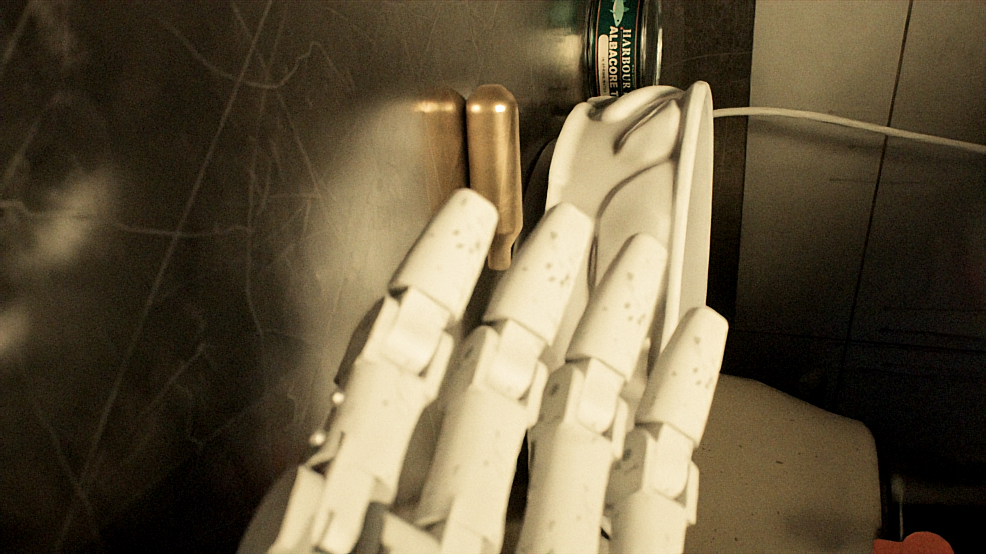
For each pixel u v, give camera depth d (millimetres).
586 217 163
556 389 156
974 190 658
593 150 343
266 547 101
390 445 121
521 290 151
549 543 131
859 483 560
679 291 296
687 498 156
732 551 535
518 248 337
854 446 584
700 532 542
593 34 454
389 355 134
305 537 101
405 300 137
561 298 154
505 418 138
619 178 326
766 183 709
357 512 112
